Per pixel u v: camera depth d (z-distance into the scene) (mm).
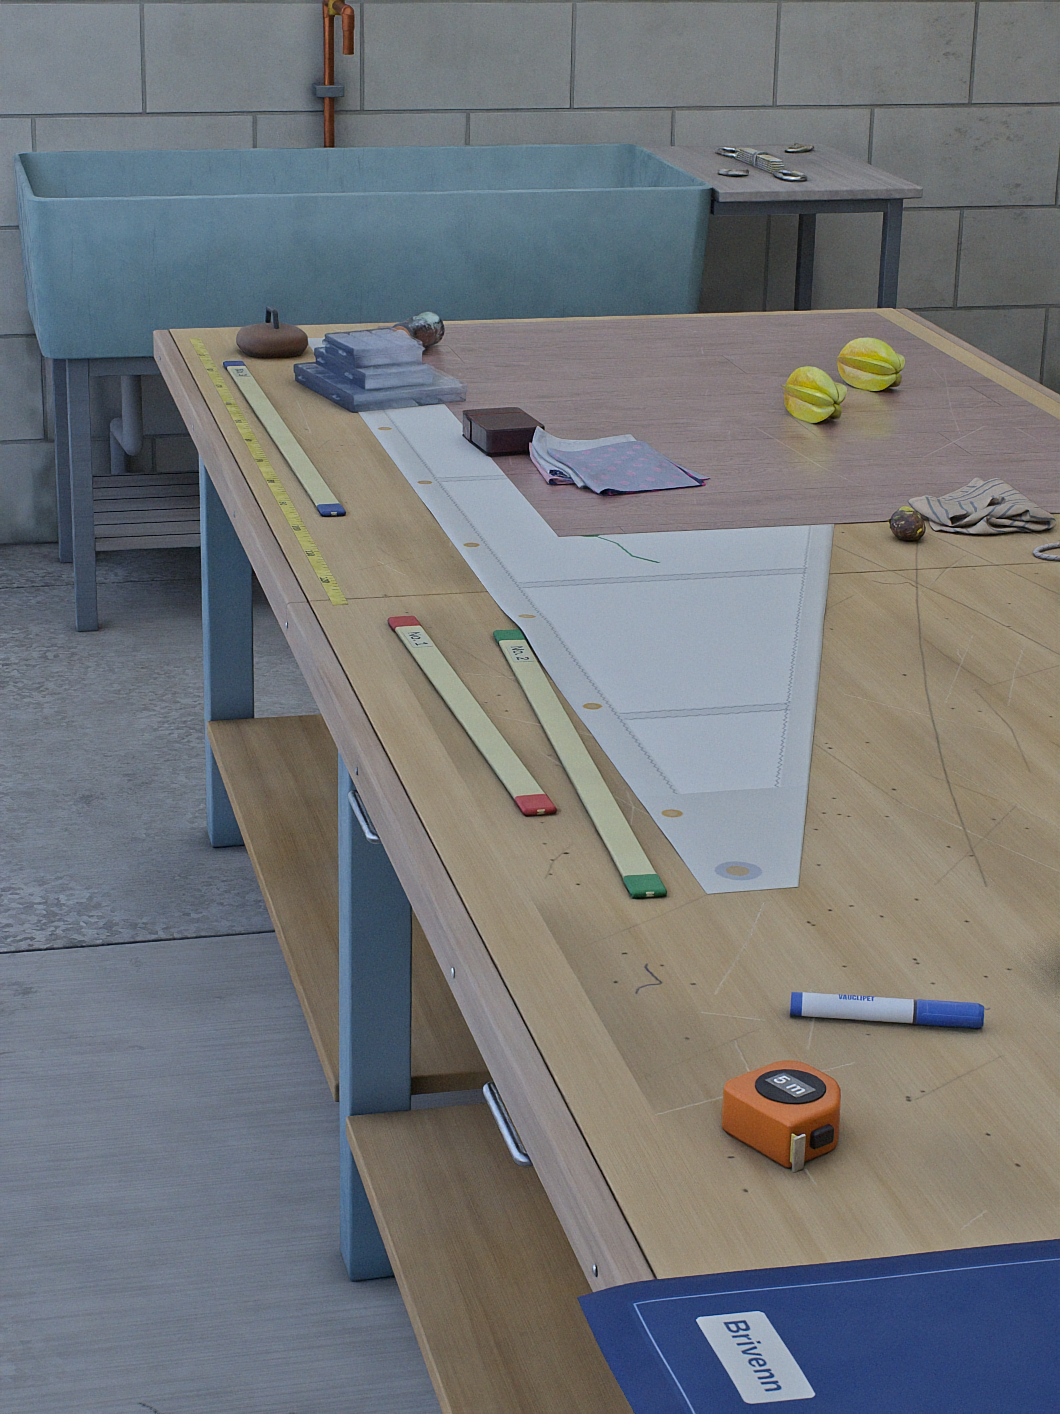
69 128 5448
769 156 5398
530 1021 1885
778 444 3427
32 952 3824
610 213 5098
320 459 3318
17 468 5658
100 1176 3239
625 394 3670
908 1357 1501
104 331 4962
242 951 3841
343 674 2570
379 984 2911
